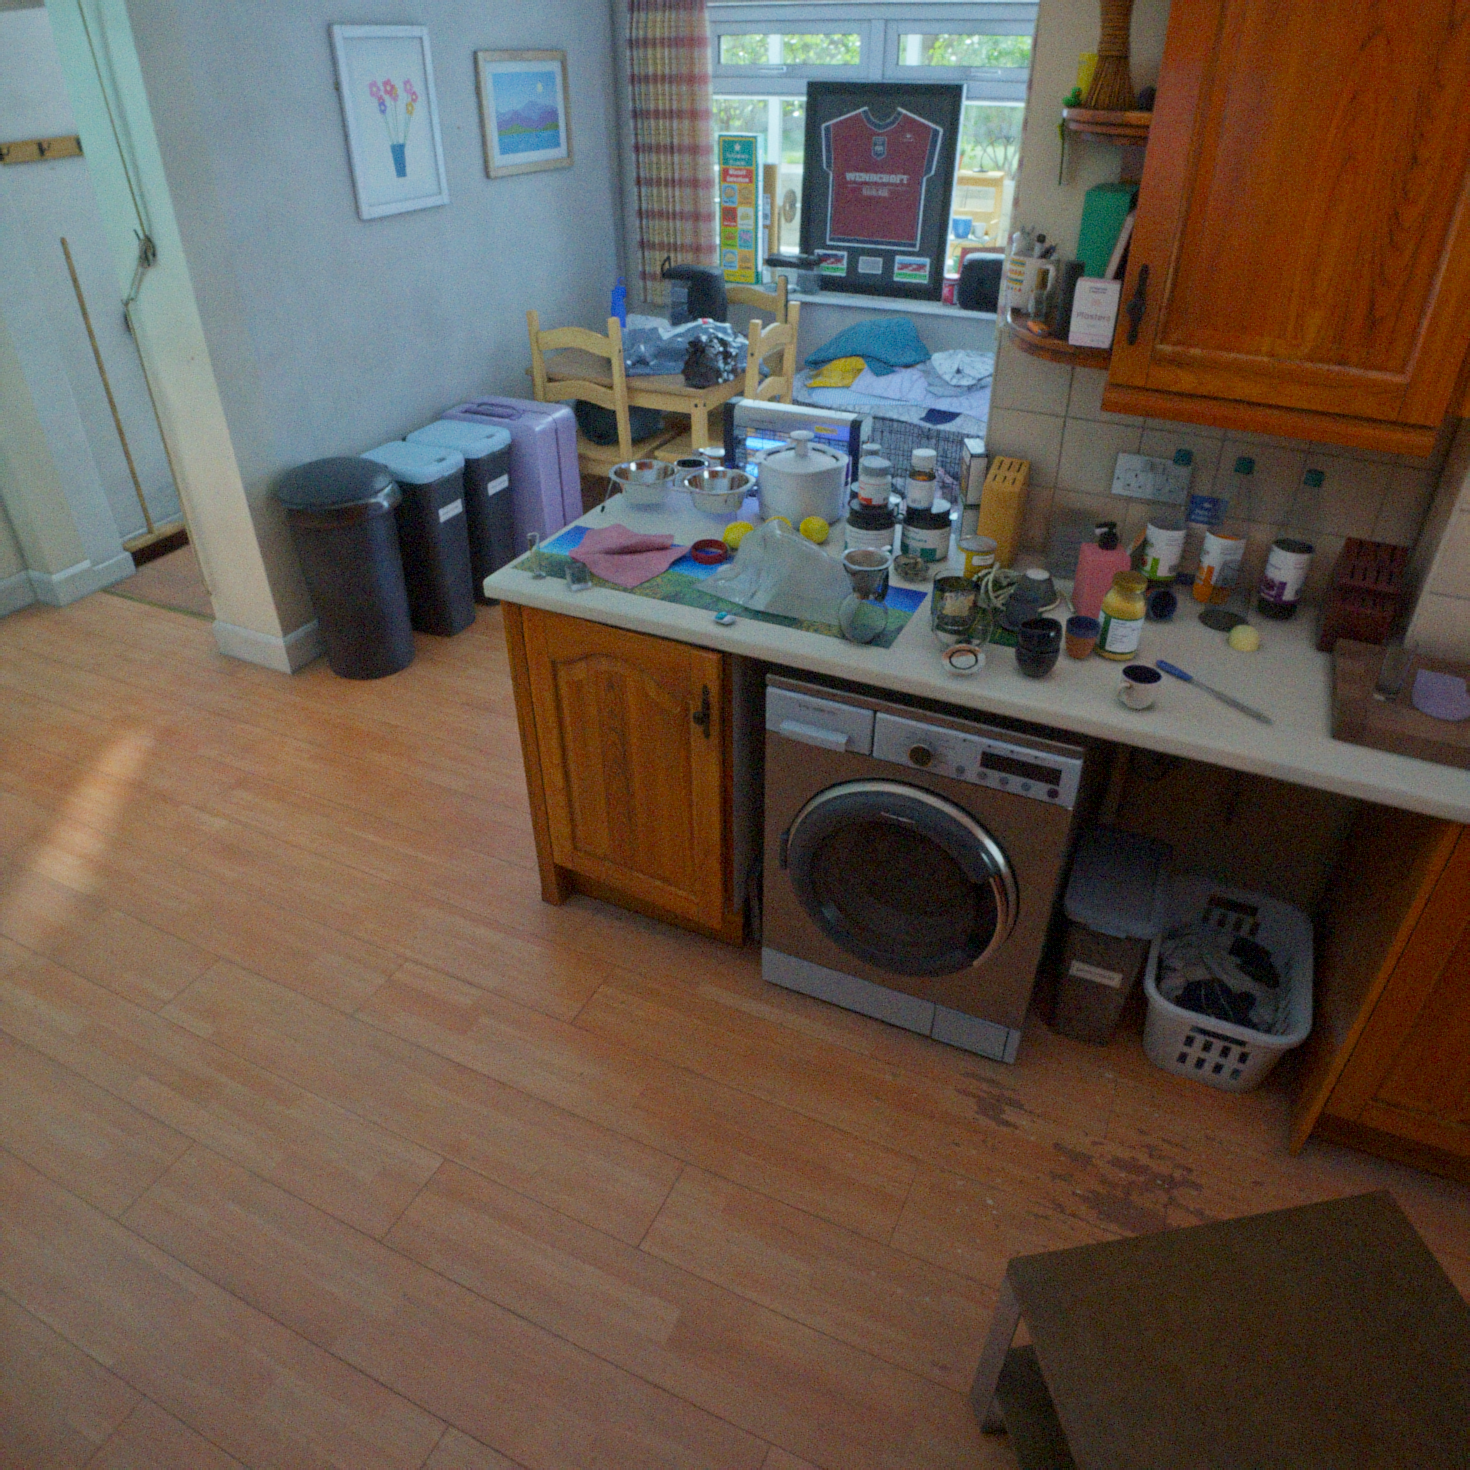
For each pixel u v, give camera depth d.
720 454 2.782
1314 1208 1.469
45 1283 1.805
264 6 2.932
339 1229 1.911
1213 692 1.779
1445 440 1.809
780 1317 1.780
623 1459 1.589
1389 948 1.719
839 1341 1.744
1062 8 1.734
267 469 3.336
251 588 3.505
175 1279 1.821
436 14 3.536
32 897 2.664
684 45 4.270
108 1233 1.891
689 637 1.993
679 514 2.449
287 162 3.151
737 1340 1.747
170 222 2.836
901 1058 2.249
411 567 3.716
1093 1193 1.973
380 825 2.923
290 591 3.551
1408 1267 1.389
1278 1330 1.324
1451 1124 1.834
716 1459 1.590
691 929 2.567
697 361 3.883
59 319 3.947
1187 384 1.658
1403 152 1.382
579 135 4.442
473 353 4.175
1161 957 2.332
